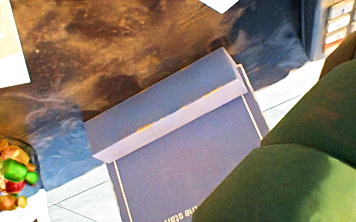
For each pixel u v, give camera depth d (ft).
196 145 1.358
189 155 1.357
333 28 1.194
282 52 1.443
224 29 1.254
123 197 1.401
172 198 1.337
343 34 1.248
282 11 1.267
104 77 1.268
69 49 1.130
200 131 1.367
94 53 1.172
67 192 9.998
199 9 1.155
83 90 1.289
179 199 1.327
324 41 1.270
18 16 0.994
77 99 1.316
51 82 1.216
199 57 1.328
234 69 1.304
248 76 1.501
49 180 1.685
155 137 1.401
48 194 9.789
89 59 1.185
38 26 1.036
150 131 1.359
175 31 1.197
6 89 1.183
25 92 1.217
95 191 10.412
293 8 1.271
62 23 1.051
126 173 1.422
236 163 1.293
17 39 1.045
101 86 1.299
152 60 1.271
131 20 1.112
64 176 1.695
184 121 1.372
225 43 1.309
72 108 1.345
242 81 1.342
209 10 1.169
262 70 1.497
